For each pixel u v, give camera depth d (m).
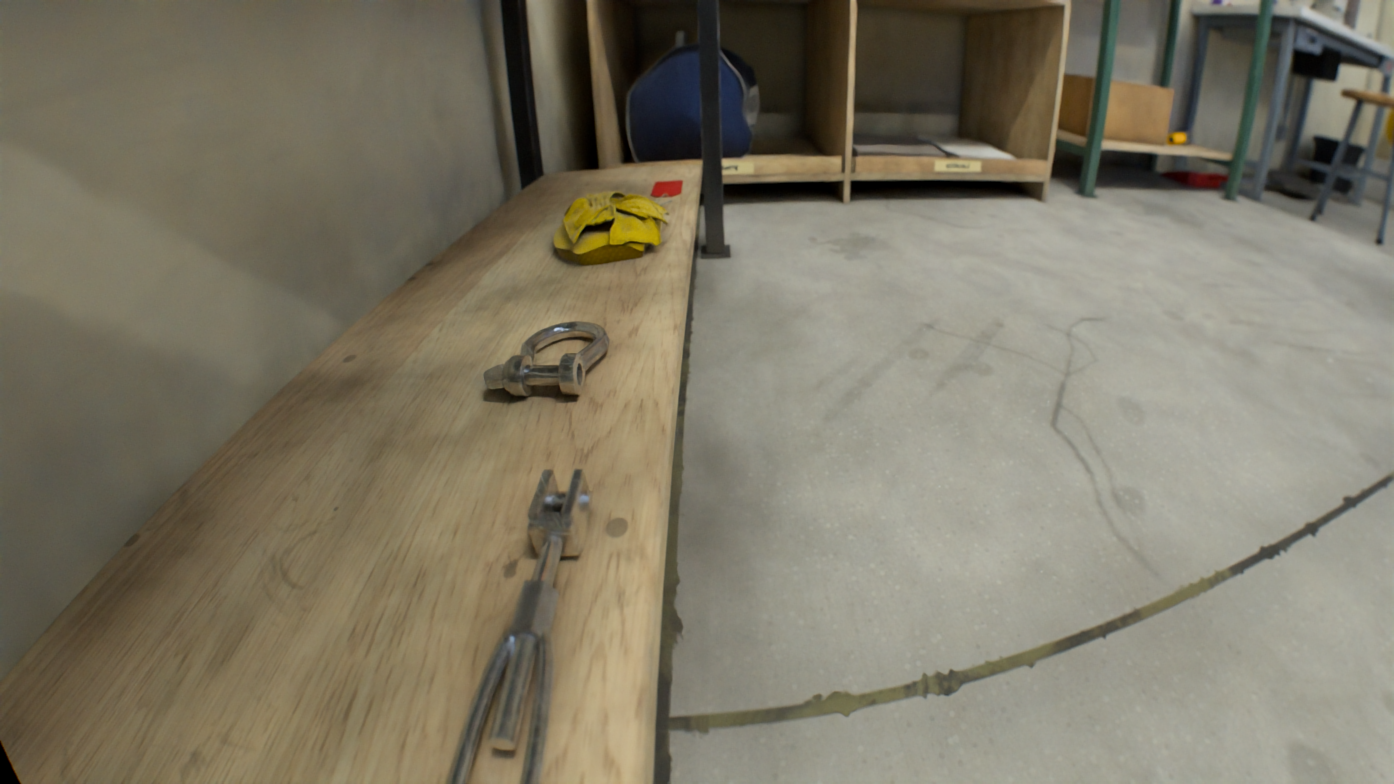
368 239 0.495
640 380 0.319
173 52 0.230
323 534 0.185
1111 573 0.346
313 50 0.388
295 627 0.143
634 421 0.282
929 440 0.512
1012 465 0.471
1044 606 0.330
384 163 0.525
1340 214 1.560
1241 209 1.485
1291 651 0.248
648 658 0.160
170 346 0.237
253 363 0.319
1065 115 1.687
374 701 0.128
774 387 0.603
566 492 0.210
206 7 0.254
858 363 0.649
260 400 0.323
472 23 0.744
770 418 0.550
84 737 0.074
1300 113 2.048
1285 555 0.321
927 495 0.444
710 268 0.936
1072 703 0.261
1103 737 0.238
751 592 0.358
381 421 0.265
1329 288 0.846
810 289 0.853
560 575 0.188
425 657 0.147
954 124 1.925
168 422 0.229
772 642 0.321
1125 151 2.060
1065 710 0.258
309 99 0.389
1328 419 0.468
